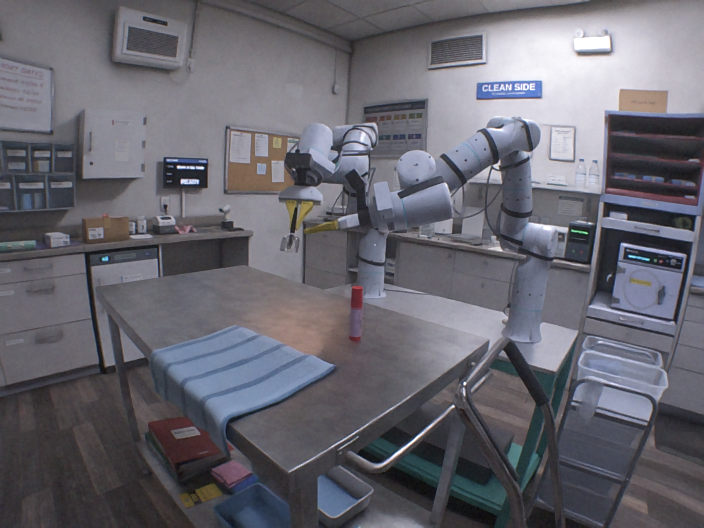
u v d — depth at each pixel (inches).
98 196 93.45
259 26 121.30
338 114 161.10
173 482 46.33
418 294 73.16
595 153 101.19
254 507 44.28
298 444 20.96
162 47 91.87
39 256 69.09
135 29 84.27
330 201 167.45
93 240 80.98
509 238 50.32
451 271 114.20
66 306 76.09
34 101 74.28
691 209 69.29
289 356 32.45
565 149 107.13
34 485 47.70
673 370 73.12
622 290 81.98
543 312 96.56
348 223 35.67
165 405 78.12
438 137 137.23
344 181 46.64
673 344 73.09
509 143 40.42
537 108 111.13
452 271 113.98
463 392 21.73
